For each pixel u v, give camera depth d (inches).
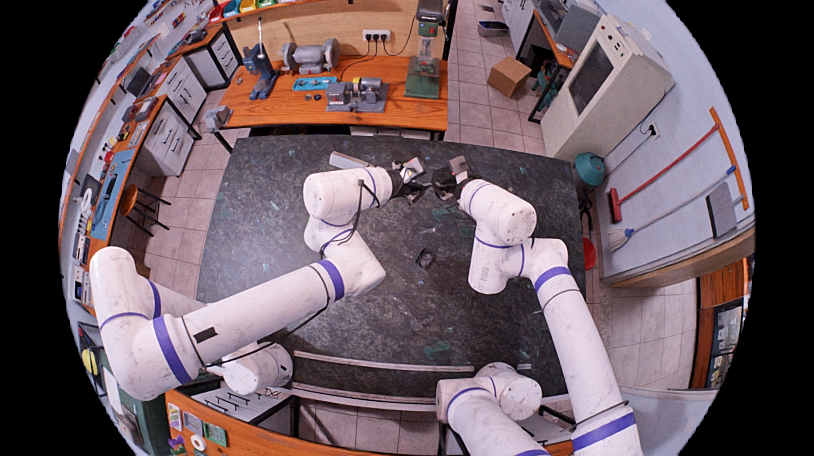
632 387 52.53
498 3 127.87
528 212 21.87
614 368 69.72
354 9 48.24
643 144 57.32
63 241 31.81
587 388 14.66
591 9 51.92
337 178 23.11
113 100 48.34
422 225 48.94
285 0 38.75
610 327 74.08
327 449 36.88
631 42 37.34
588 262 74.21
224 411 41.07
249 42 54.26
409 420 66.02
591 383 14.67
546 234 49.22
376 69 60.33
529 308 45.17
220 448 34.32
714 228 30.42
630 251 64.19
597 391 13.96
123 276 12.19
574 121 68.78
